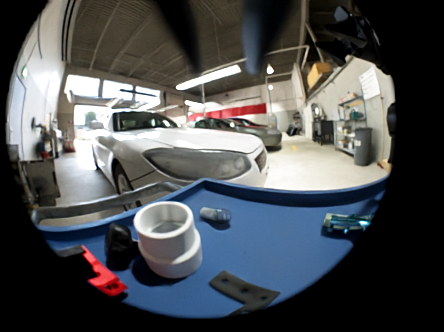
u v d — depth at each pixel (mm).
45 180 569
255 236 98
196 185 226
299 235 74
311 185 1189
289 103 11462
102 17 2933
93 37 3837
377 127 648
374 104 712
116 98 5591
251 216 137
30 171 355
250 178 684
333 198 94
